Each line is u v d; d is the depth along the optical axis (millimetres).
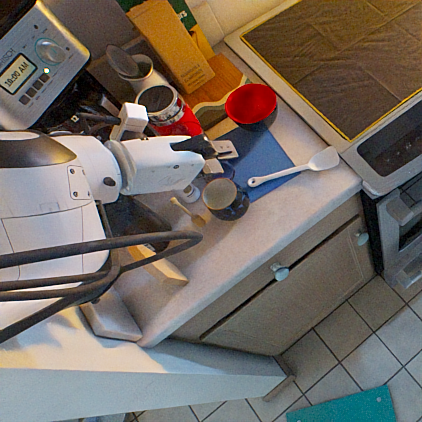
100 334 595
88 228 363
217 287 721
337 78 895
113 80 863
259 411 1476
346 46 934
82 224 356
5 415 471
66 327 548
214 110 867
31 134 340
